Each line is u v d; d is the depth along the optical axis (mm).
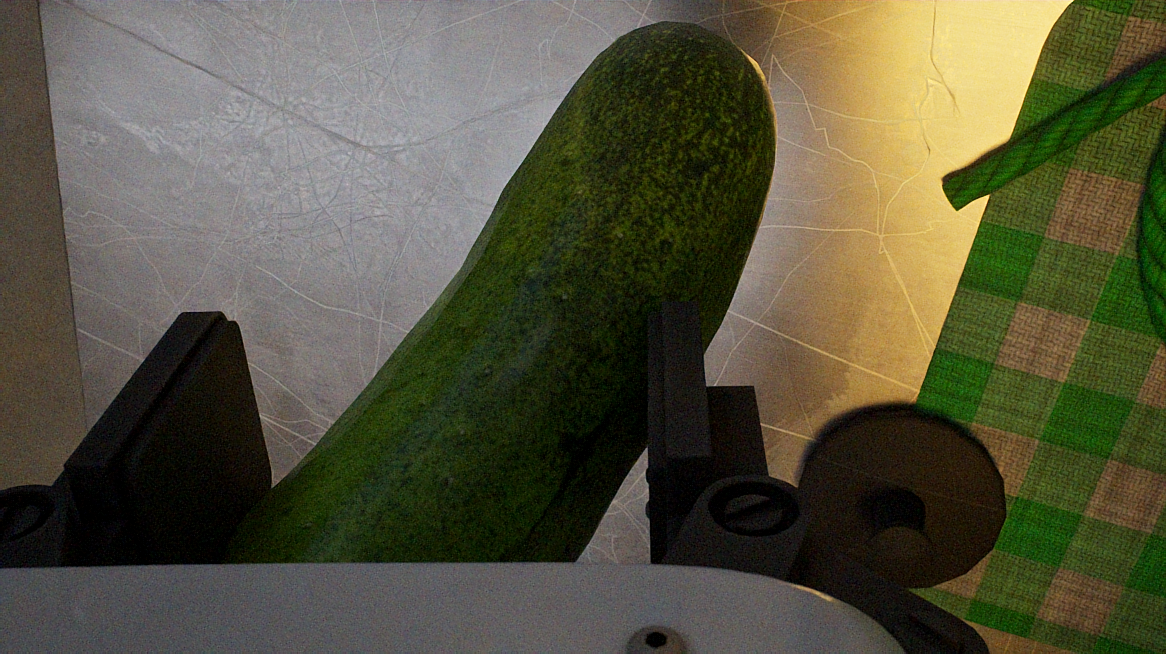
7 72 1394
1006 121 311
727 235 169
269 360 400
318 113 357
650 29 179
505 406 154
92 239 396
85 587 90
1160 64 287
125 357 414
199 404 147
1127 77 293
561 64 333
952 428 341
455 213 360
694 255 164
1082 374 333
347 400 399
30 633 85
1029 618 370
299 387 401
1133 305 322
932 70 310
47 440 1623
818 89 319
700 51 173
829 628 83
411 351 165
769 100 179
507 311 159
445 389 157
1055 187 314
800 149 327
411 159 356
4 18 1365
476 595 87
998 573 366
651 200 162
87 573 91
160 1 354
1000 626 374
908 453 345
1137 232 314
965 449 342
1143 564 353
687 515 127
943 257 330
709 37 176
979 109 311
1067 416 340
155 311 402
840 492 356
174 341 151
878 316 342
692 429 127
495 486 152
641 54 173
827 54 315
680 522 126
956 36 305
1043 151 302
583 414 157
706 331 172
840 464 353
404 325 381
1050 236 319
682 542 114
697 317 151
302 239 377
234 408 159
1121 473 343
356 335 387
